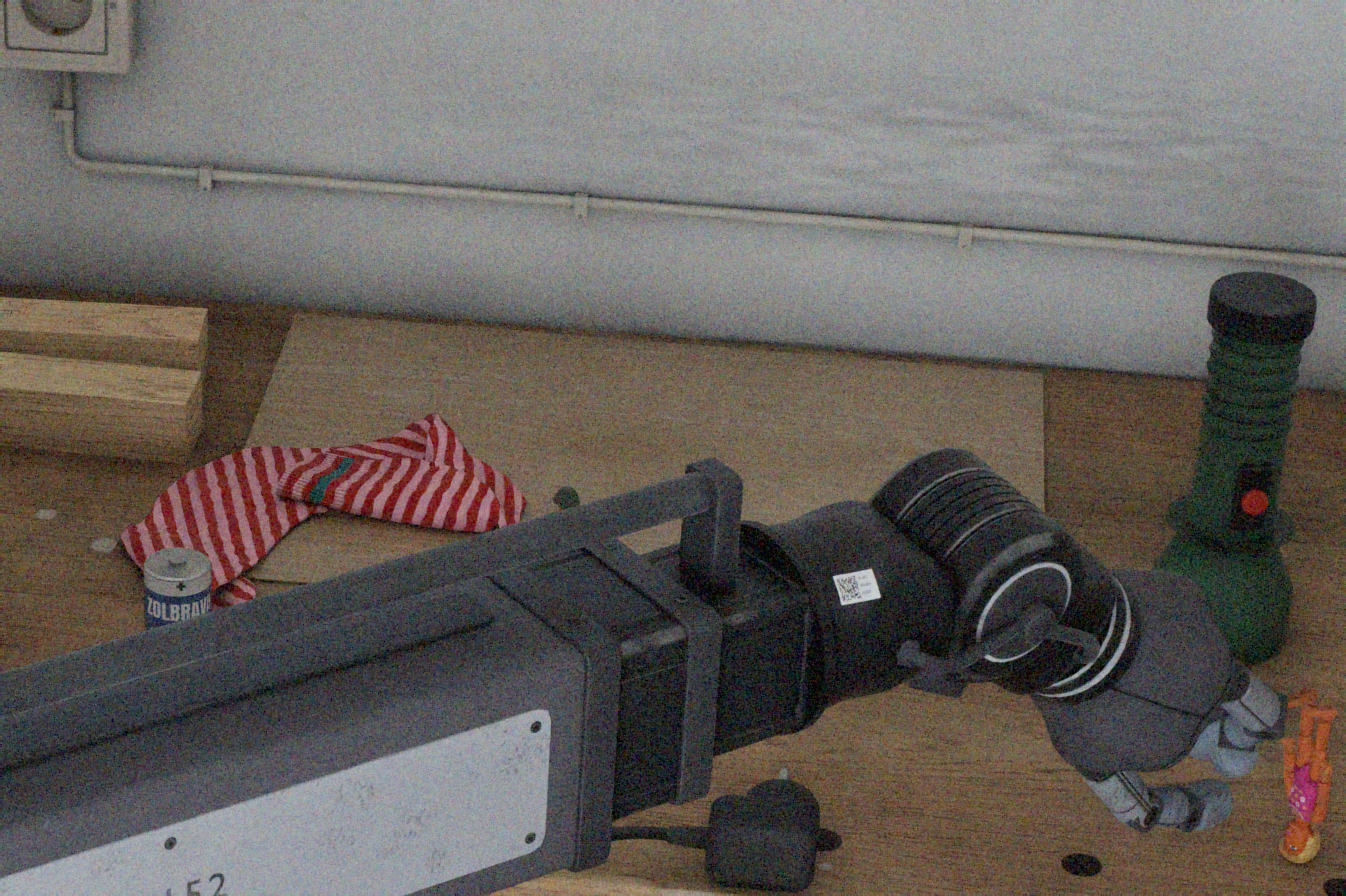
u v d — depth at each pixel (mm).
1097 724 1566
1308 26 2066
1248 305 1821
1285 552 2003
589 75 2156
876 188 2160
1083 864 1749
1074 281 2168
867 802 1794
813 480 2066
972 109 2126
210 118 2211
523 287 2231
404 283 2243
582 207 2187
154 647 1295
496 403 2144
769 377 2173
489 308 2242
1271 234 2132
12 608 1949
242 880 1307
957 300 2187
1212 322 1835
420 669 1336
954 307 2189
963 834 1771
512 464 2081
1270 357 1826
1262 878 1739
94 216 2256
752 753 1831
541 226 2209
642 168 2180
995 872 1744
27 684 1274
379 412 2134
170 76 2202
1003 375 2177
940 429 2118
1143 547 2007
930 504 1477
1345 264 2123
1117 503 2049
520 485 2060
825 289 2198
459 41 2160
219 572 1957
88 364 2108
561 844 1382
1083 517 2036
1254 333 1817
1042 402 2148
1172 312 2167
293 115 2201
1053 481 2071
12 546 2005
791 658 1424
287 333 2225
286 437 2107
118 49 2164
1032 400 2150
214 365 2188
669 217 2192
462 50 2162
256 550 1993
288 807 1303
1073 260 2161
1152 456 2096
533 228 2211
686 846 1736
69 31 2170
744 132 2157
